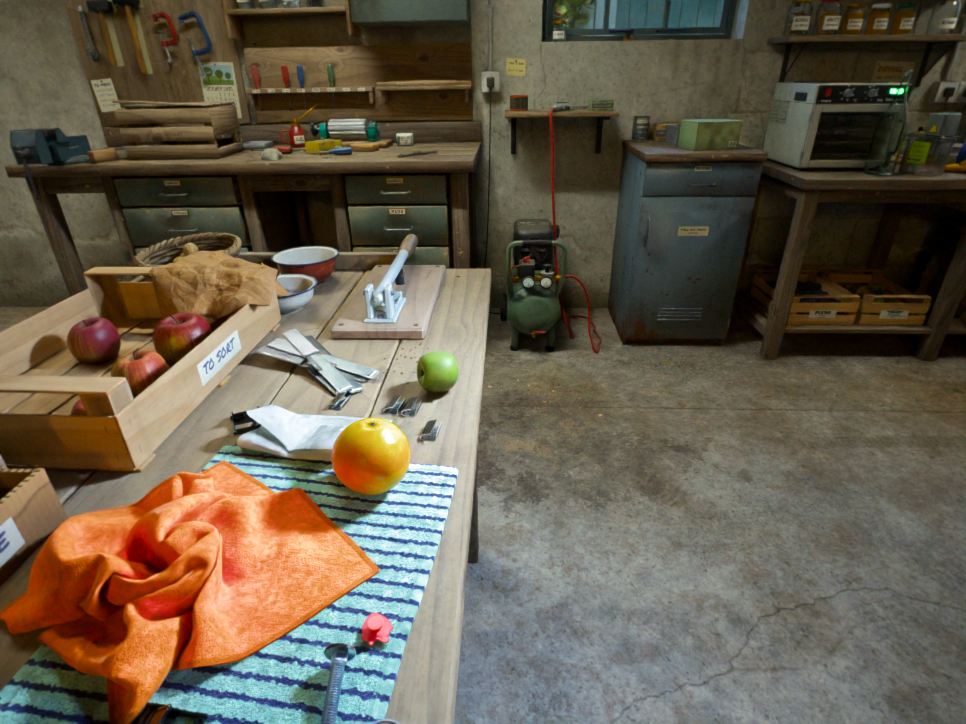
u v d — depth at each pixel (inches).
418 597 17.08
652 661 48.44
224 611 16.32
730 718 44.00
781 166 94.22
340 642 15.74
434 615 16.69
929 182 82.12
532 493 68.19
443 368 27.04
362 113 104.20
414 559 18.43
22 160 80.27
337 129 98.05
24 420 21.78
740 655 48.78
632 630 51.18
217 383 28.70
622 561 58.47
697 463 72.91
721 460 73.39
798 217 87.25
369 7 89.00
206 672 14.98
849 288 108.06
